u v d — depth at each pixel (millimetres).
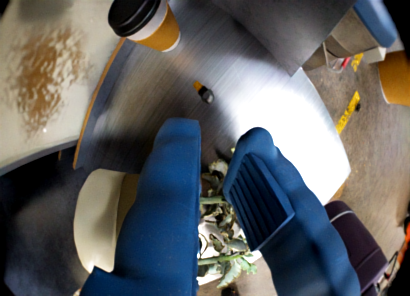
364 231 152
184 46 186
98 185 128
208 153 213
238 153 68
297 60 116
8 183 91
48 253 119
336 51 331
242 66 174
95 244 98
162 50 177
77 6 78
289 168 56
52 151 187
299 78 155
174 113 213
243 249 166
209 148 211
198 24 173
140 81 215
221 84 187
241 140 67
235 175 73
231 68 179
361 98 637
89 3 90
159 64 201
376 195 677
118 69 213
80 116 229
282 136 181
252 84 177
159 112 218
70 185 246
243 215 65
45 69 93
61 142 206
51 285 85
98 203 115
